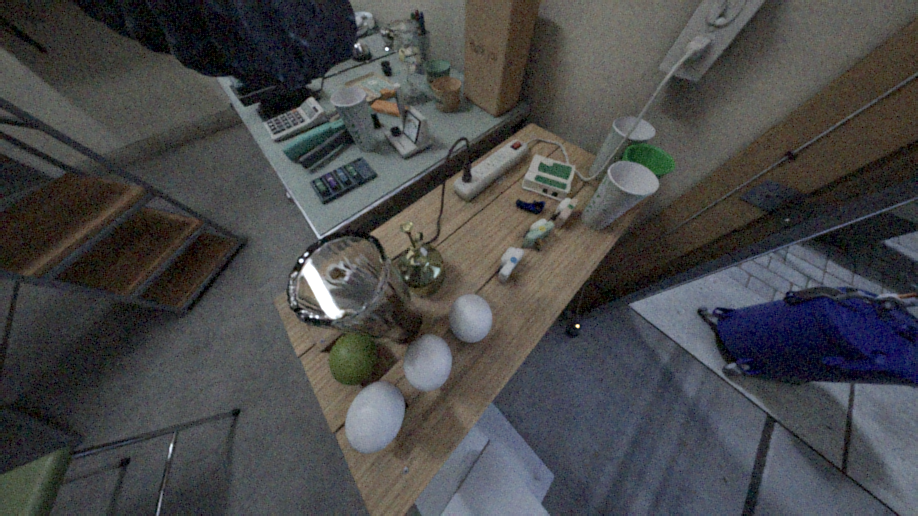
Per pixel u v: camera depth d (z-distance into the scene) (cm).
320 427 85.2
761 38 30.4
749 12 27.6
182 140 180.2
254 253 126.7
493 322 29.8
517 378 92.4
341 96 44.9
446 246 39.9
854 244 116.3
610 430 83.1
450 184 48.1
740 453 79.2
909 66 24.0
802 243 123.6
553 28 47.7
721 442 80.8
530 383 91.4
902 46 23.7
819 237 123.9
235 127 194.7
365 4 92.0
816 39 27.7
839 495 73.4
